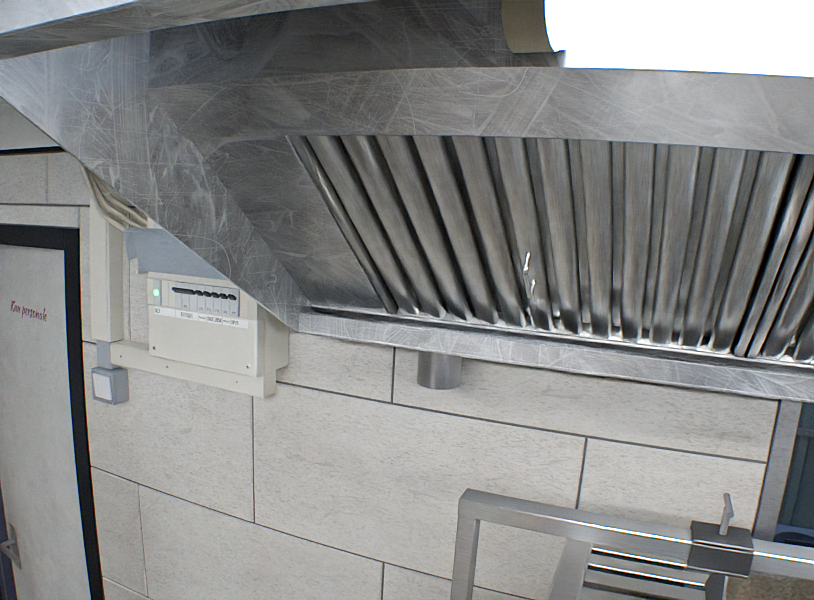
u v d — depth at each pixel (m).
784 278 0.563
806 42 0.323
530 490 0.948
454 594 0.660
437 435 0.999
